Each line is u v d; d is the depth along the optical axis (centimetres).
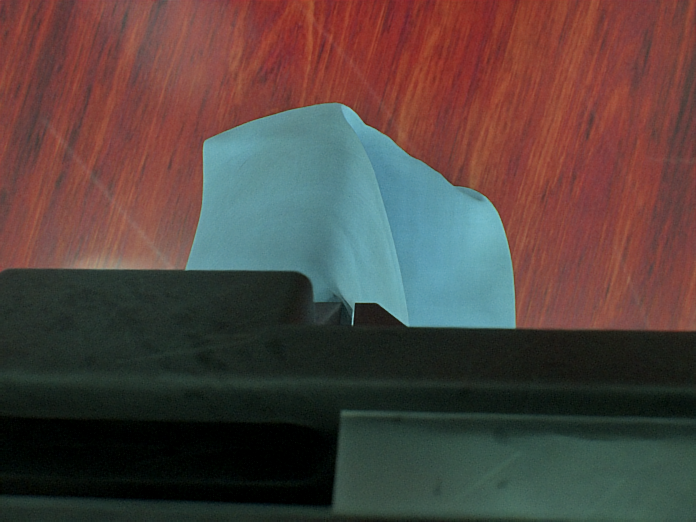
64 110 20.7
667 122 21.1
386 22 21.1
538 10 21.2
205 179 18.3
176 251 20.5
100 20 20.9
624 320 20.7
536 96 21.0
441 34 21.1
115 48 20.8
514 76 21.1
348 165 15.2
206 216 16.8
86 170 20.6
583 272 20.8
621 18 21.3
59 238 20.4
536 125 21.0
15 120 20.6
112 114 20.7
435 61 21.0
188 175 20.6
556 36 21.2
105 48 20.8
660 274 20.8
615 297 20.7
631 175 21.0
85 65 20.8
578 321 20.7
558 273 20.7
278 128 17.9
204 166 18.7
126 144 20.7
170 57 20.8
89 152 20.6
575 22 21.2
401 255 20.4
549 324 20.6
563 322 20.7
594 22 21.2
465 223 19.5
